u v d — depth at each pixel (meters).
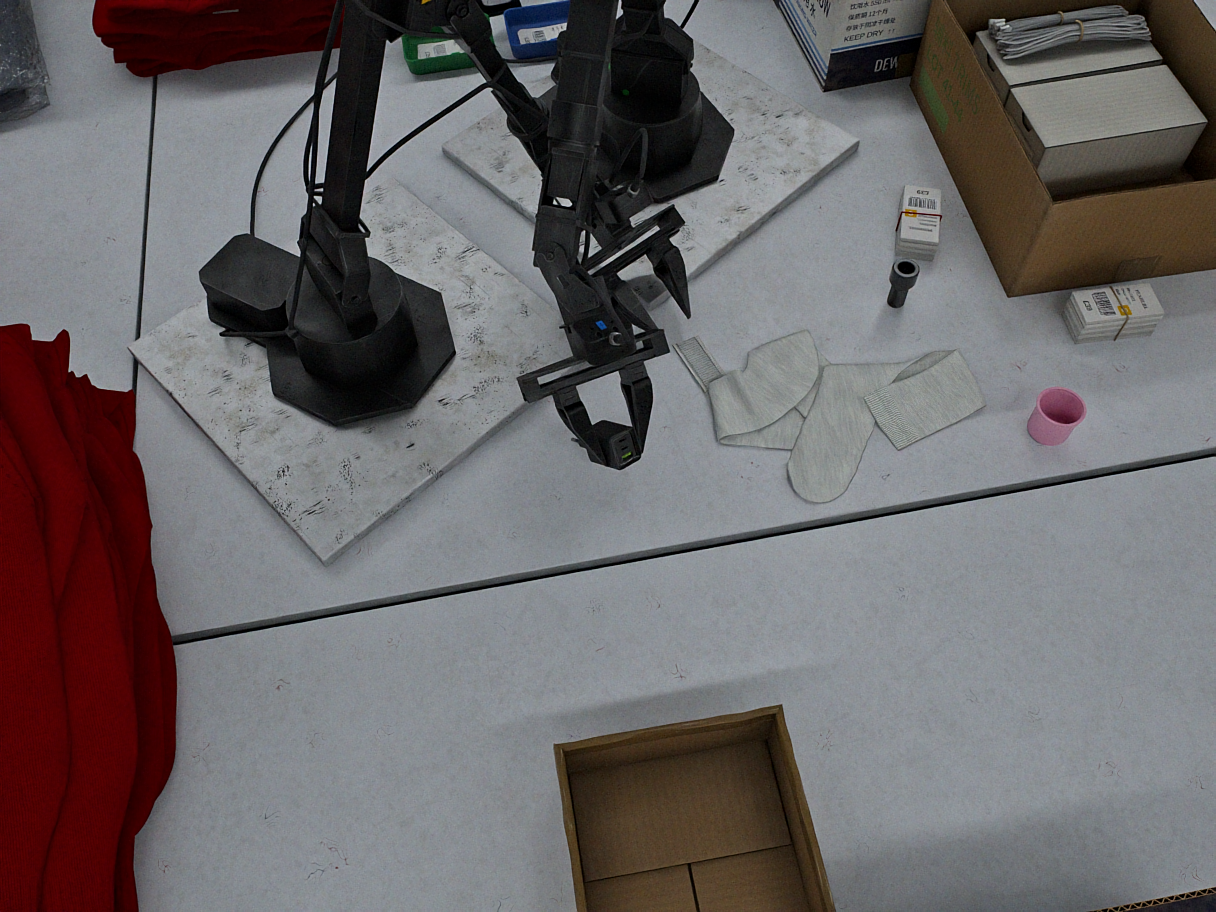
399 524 1.070
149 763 0.908
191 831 0.914
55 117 1.418
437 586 1.032
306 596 1.030
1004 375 1.146
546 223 0.982
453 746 0.947
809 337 1.165
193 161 1.364
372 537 1.062
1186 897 0.688
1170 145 1.237
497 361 1.156
